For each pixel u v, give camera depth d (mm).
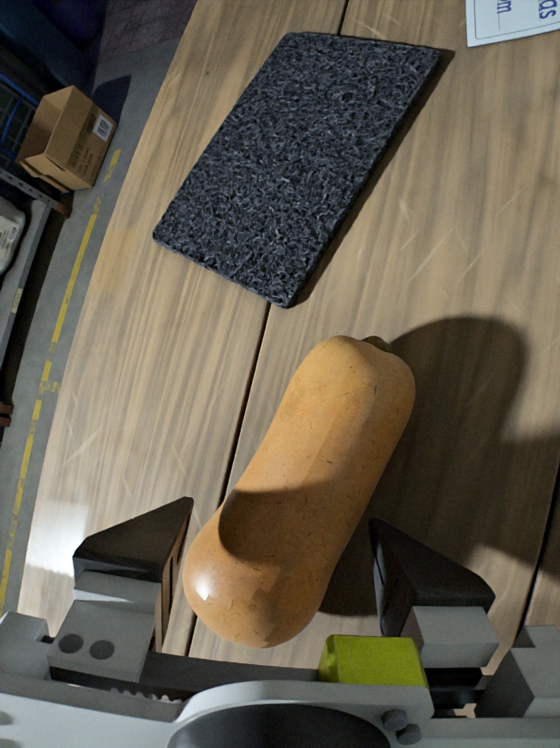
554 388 170
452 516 178
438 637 108
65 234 1788
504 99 200
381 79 229
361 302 214
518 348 179
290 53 260
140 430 257
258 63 280
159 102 316
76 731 87
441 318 196
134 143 1717
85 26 2061
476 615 116
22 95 1599
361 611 186
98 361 284
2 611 1551
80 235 1737
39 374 1677
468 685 112
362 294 215
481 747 89
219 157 267
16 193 1968
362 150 224
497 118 200
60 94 1624
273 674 101
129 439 260
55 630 260
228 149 266
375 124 223
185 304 261
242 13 301
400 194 216
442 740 88
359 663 93
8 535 1602
